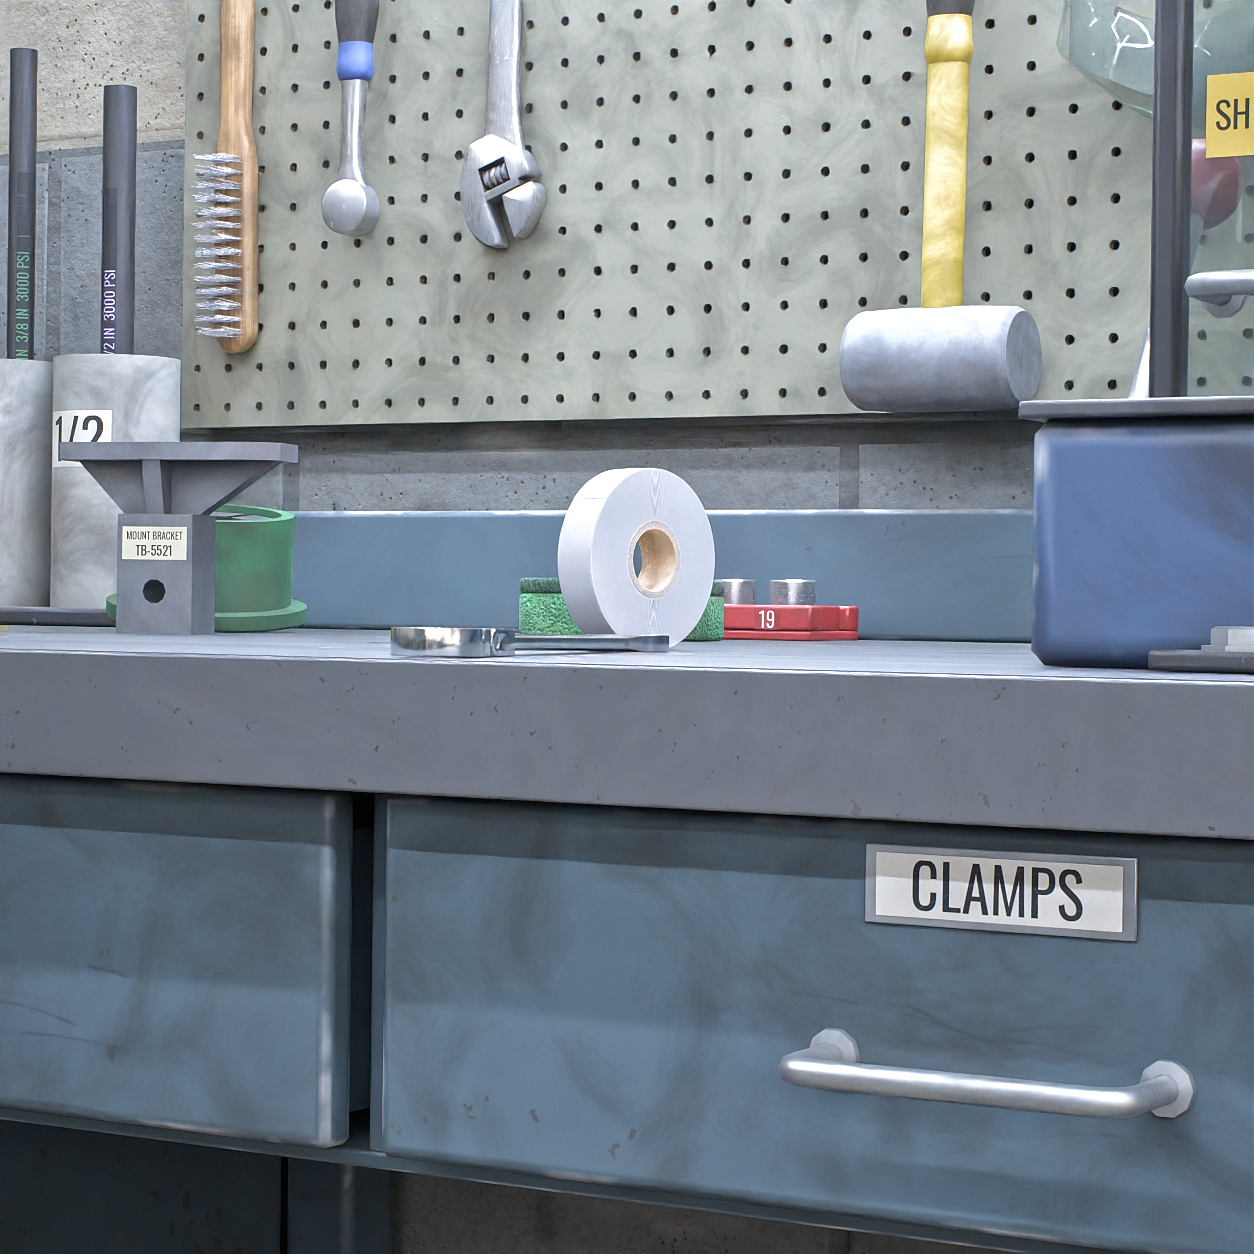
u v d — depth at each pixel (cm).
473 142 186.2
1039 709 88.9
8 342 194.9
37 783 111.4
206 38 196.7
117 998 109.5
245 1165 184.8
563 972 99.9
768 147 175.7
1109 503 100.8
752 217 176.3
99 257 204.6
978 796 89.9
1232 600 98.6
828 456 176.7
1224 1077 88.3
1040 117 167.1
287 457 155.4
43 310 207.2
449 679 99.5
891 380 165.5
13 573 192.9
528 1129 100.6
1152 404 99.7
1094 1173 90.4
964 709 90.1
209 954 107.4
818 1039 94.8
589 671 96.7
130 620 156.5
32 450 193.4
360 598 190.6
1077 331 166.1
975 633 169.2
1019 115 167.7
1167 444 99.8
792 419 177.7
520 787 98.1
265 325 194.3
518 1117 100.8
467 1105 101.8
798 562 174.8
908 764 91.0
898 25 171.5
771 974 95.9
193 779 104.9
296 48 193.7
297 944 105.4
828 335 173.8
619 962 98.8
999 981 91.9
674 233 179.0
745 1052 96.4
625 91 180.6
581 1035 99.5
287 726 102.9
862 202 172.7
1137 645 100.3
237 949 106.7
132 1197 175.6
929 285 166.3
